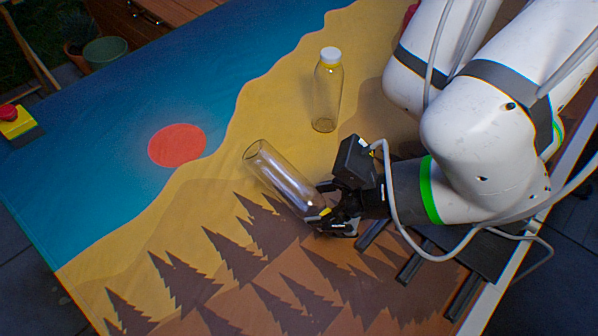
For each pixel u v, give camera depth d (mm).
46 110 916
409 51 607
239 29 1127
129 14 1704
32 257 1453
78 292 647
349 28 1132
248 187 780
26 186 780
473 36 567
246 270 672
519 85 340
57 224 726
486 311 632
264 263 680
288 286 654
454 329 612
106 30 2077
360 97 947
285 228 723
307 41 1091
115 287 652
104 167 811
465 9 546
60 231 717
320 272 670
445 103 372
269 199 763
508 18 1169
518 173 386
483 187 402
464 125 351
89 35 1903
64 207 750
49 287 1382
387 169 477
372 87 970
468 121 351
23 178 793
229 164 817
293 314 626
